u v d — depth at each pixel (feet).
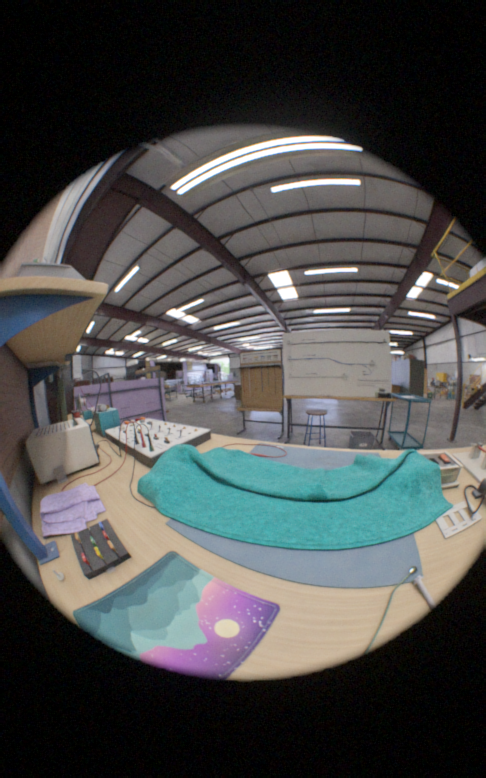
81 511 0.603
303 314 35.071
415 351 35.680
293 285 23.252
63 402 1.937
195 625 0.196
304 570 0.471
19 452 0.494
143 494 1.020
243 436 10.534
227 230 11.930
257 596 0.368
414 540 0.355
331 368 7.661
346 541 0.564
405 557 0.296
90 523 0.597
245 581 0.453
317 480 1.044
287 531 0.732
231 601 0.340
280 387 10.065
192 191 1.440
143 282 19.459
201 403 25.308
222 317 38.151
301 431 10.720
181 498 1.030
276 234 12.409
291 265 17.574
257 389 10.794
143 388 9.908
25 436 0.758
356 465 1.257
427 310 17.404
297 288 24.307
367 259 12.851
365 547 0.488
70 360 1.632
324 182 3.746
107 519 0.656
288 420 9.256
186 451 1.416
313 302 28.638
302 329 44.739
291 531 0.728
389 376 6.247
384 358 6.231
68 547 0.319
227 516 0.888
